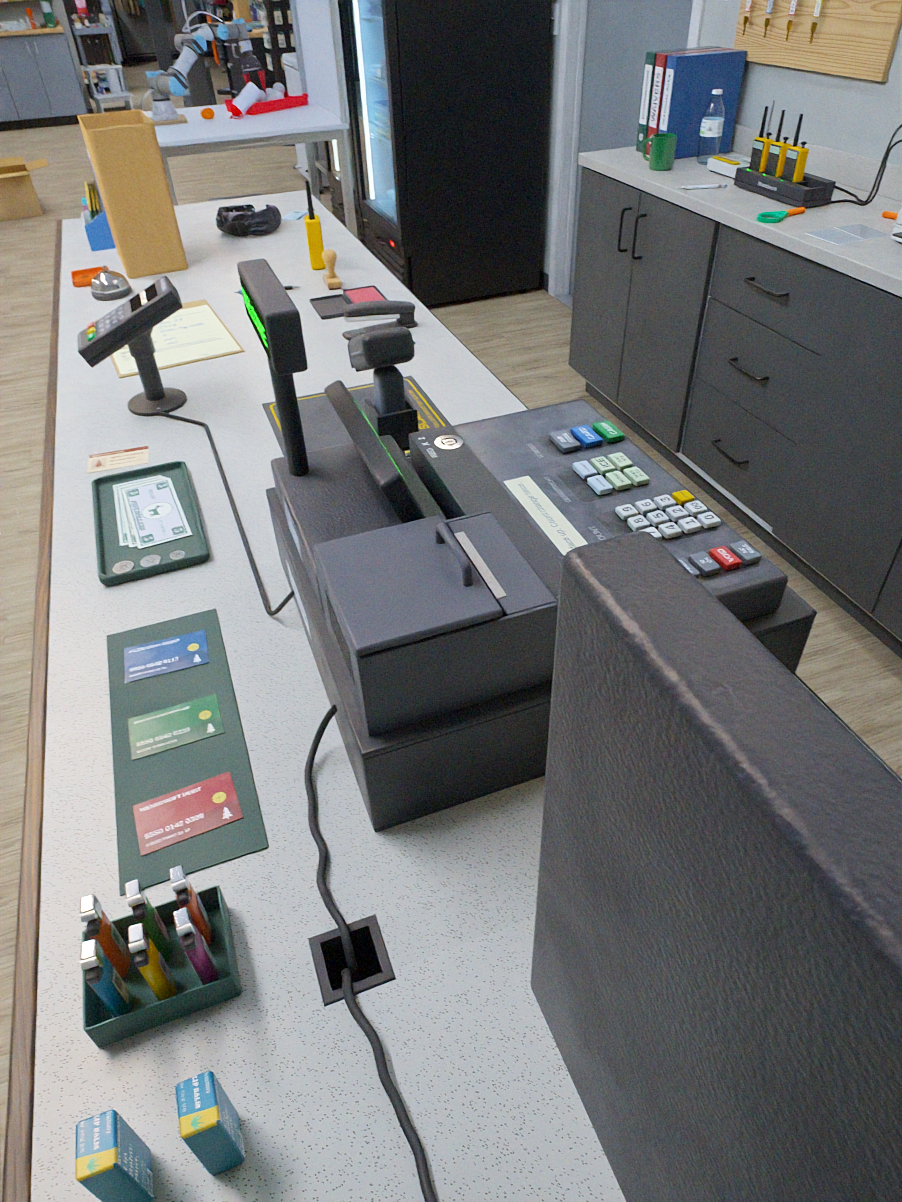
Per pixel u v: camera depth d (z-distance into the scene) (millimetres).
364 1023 535
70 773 723
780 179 2188
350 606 587
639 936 265
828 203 2145
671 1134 284
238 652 839
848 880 159
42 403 3426
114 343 1191
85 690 803
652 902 247
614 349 2883
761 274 2113
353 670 593
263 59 7503
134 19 13467
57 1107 514
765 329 2150
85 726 766
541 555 713
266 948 590
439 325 1528
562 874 330
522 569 629
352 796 693
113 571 950
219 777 710
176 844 659
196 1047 539
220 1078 523
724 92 2562
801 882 168
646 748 223
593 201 2767
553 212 3981
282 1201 471
